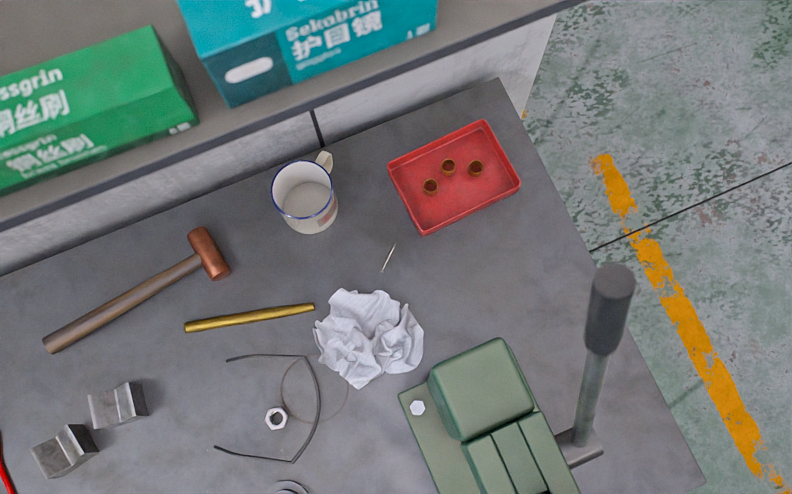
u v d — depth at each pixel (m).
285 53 0.474
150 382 1.035
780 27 2.128
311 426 1.020
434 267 1.079
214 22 0.445
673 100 2.067
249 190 1.109
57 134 0.450
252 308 1.063
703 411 1.848
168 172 1.033
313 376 0.997
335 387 1.034
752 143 2.035
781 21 2.133
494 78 1.158
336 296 1.044
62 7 0.532
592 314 0.475
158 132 0.495
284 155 1.143
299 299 1.066
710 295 1.925
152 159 0.502
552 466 0.701
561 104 2.063
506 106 1.145
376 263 1.080
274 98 0.514
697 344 1.892
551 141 2.035
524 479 0.697
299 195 1.104
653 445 1.015
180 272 1.051
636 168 2.015
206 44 0.441
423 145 1.128
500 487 0.696
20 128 0.443
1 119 0.444
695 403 1.853
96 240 1.088
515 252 1.085
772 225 1.974
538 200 1.106
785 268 1.944
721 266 1.945
